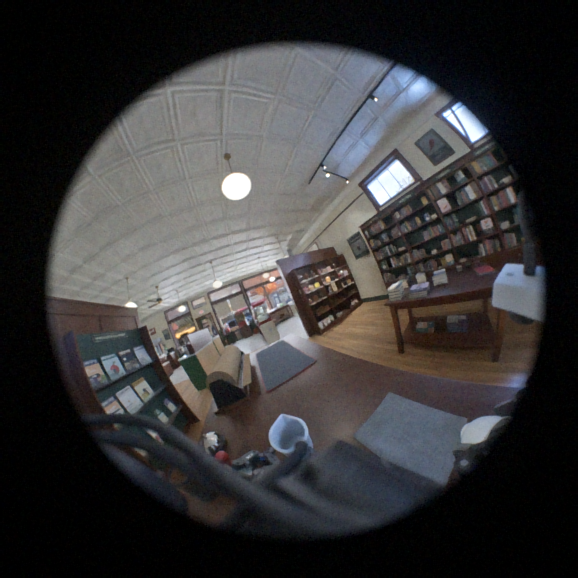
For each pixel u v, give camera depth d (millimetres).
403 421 113
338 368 403
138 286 2085
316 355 568
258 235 3716
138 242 1181
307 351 649
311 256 3607
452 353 570
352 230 3178
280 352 767
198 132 470
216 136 632
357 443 120
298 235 4998
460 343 482
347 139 1133
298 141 1110
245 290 7079
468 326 477
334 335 2580
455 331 609
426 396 126
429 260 1594
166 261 2253
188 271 3384
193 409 1186
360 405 212
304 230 4712
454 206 825
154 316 4408
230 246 3512
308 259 3557
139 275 1828
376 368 306
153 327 4273
